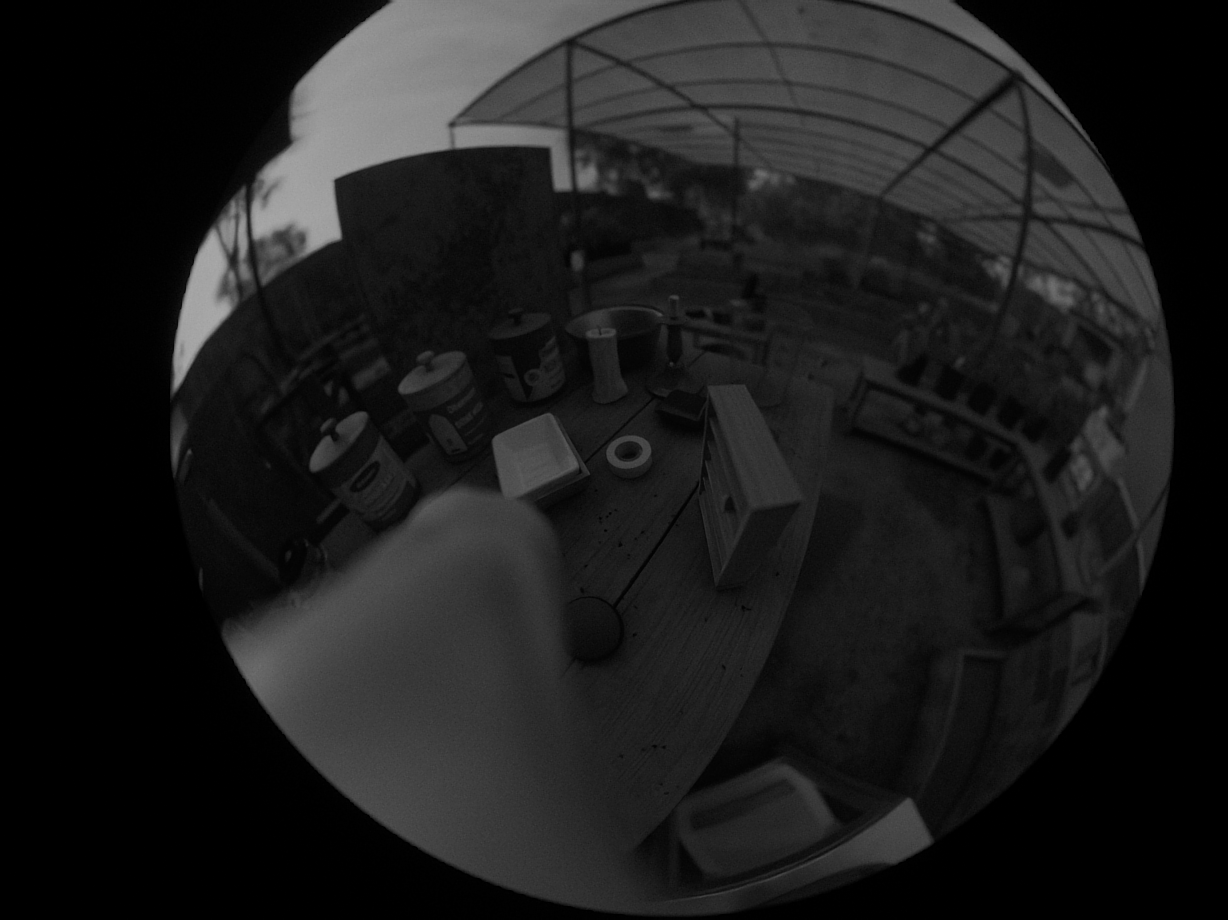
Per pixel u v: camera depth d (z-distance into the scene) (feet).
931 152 4.663
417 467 1.026
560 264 2.051
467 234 1.273
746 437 0.502
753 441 0.493
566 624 0.578
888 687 1.555
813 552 3.141
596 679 0.494
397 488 0.764
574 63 3.910
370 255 0.785
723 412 0.560
